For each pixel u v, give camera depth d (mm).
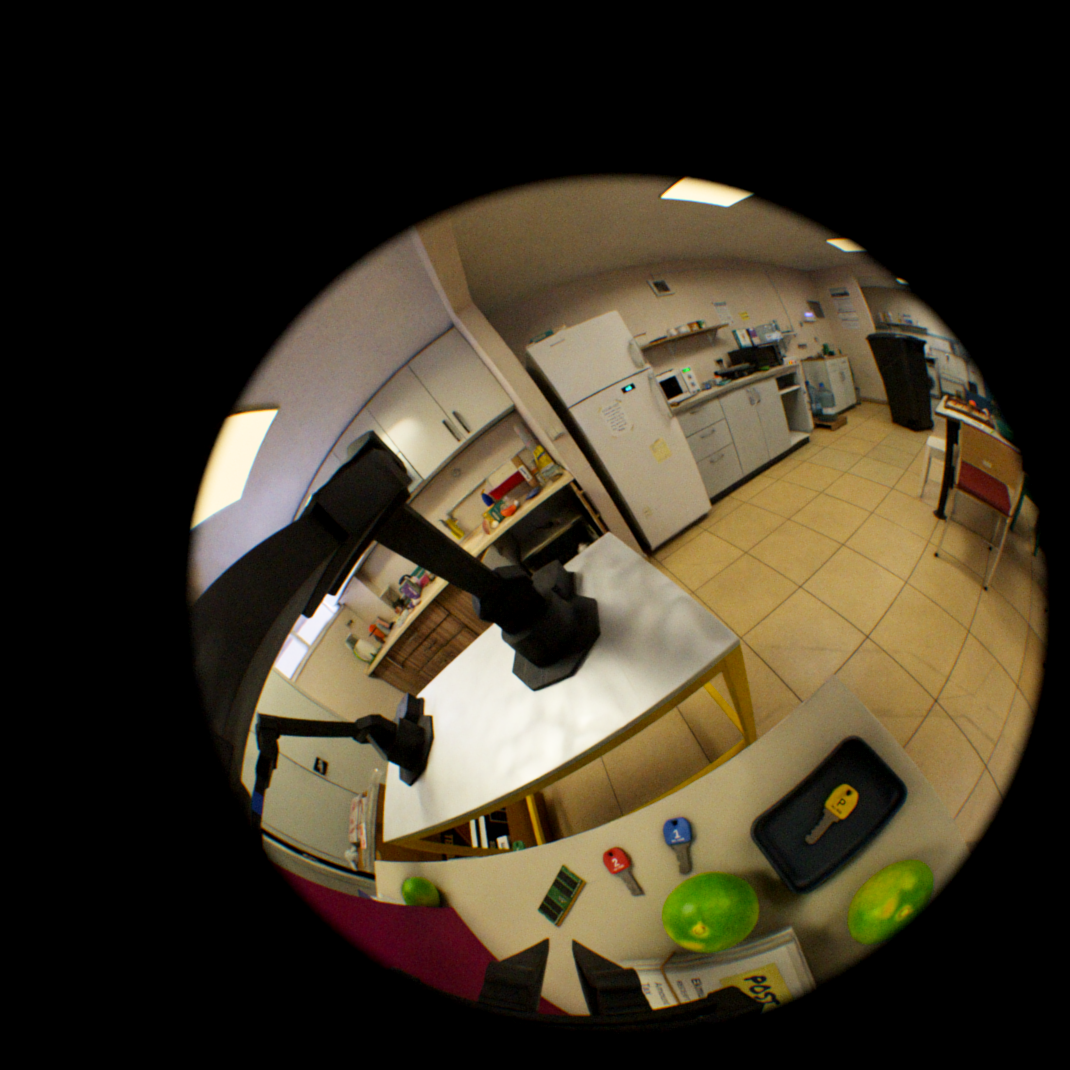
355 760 833
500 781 319
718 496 2040
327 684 1138
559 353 983
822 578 1120
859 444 1556
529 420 1368
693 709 1092
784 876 82
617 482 1555
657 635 364
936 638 568
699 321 1324
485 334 760
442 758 415
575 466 1391
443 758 413
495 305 881
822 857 82
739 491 2000
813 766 133
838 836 86
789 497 1632
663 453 1532
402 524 169
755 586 1335
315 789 471
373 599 1783
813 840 93
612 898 125
